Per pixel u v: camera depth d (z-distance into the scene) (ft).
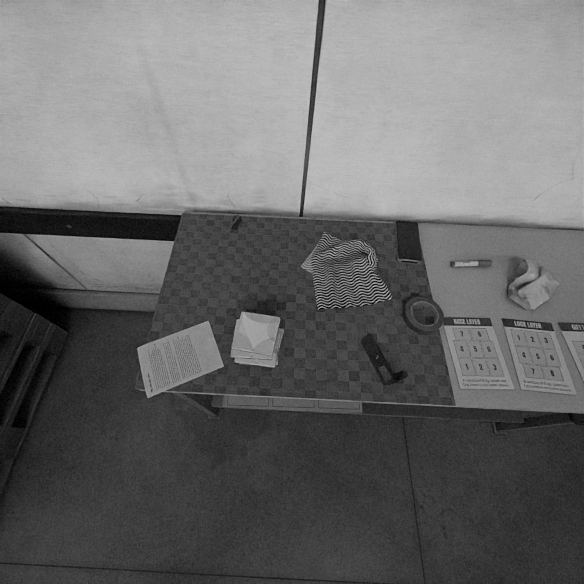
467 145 2.762
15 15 2.073
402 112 2.528
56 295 5.664
